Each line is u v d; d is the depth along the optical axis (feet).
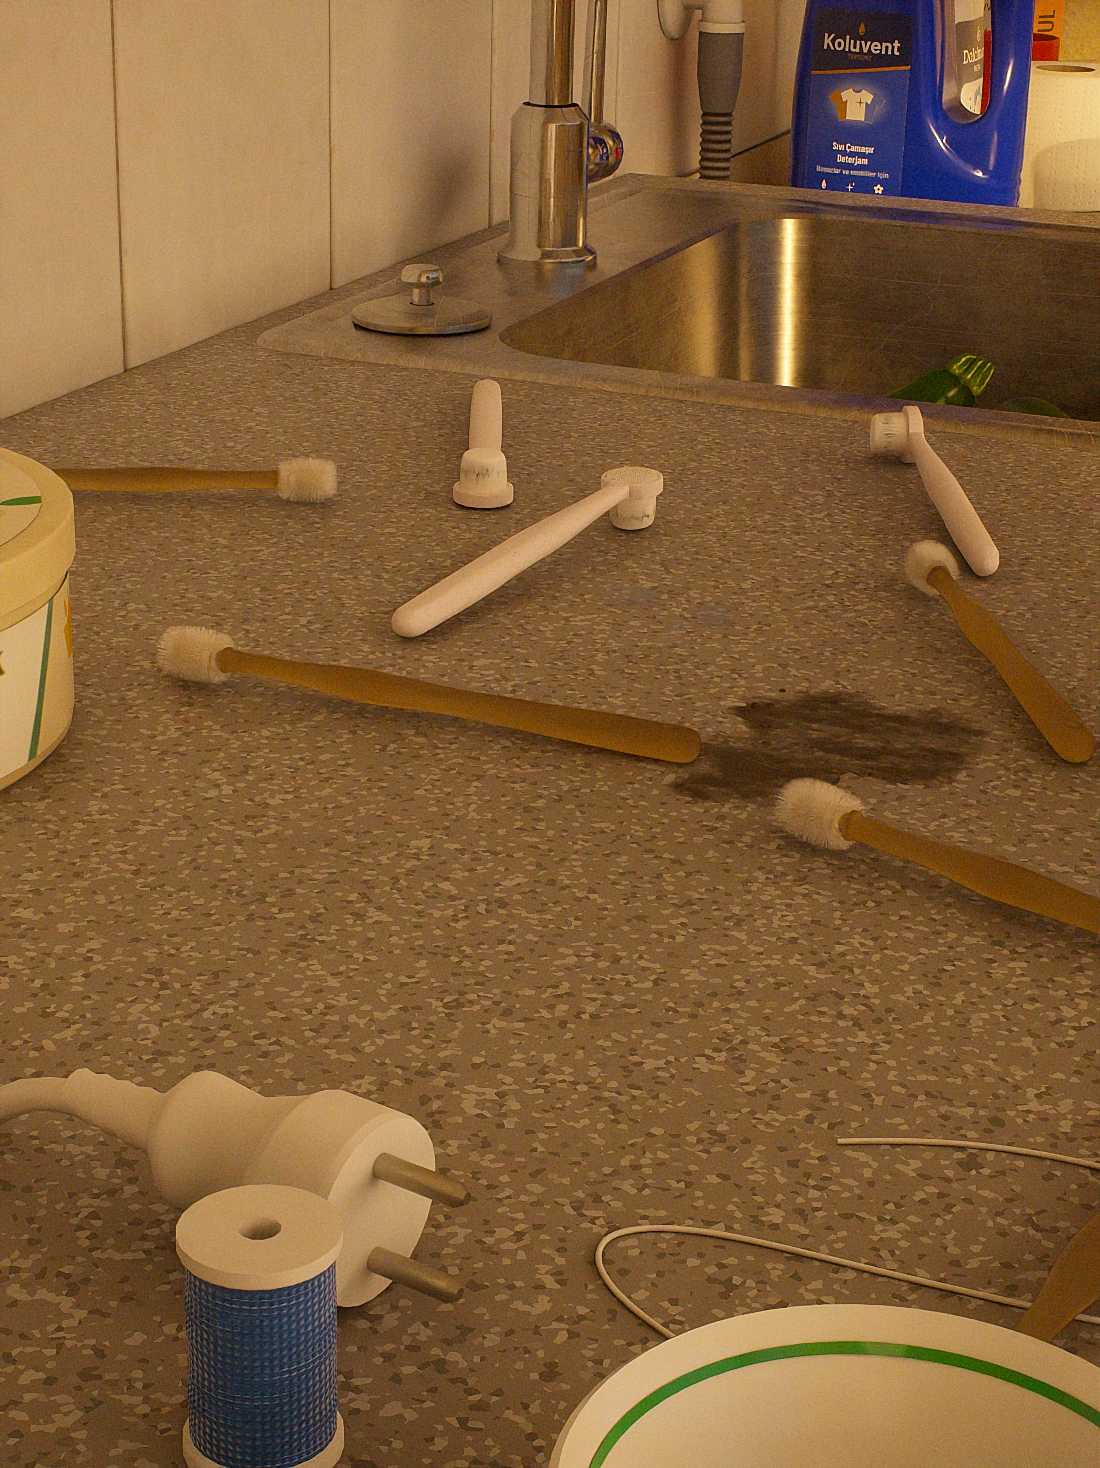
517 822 2.239
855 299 5.096
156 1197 1.657
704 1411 1.331
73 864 2.134
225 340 3.950
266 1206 1.391
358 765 2.352
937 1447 1.346
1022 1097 1.807
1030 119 6.110
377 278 4.421
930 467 3.181
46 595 2.289
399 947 2.004
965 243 4.985
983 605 2.832
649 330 4.622
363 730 2.434
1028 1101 1.802
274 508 3.114
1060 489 3.279
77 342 3.628
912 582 2.903
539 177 4.456
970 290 5.006
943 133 5.478
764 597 2.839
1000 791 2.332
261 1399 1.364
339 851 2.172
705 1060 1.846
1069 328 4.953
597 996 1.935
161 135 3.748
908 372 5.095
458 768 2.352
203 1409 1.380
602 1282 1.579
